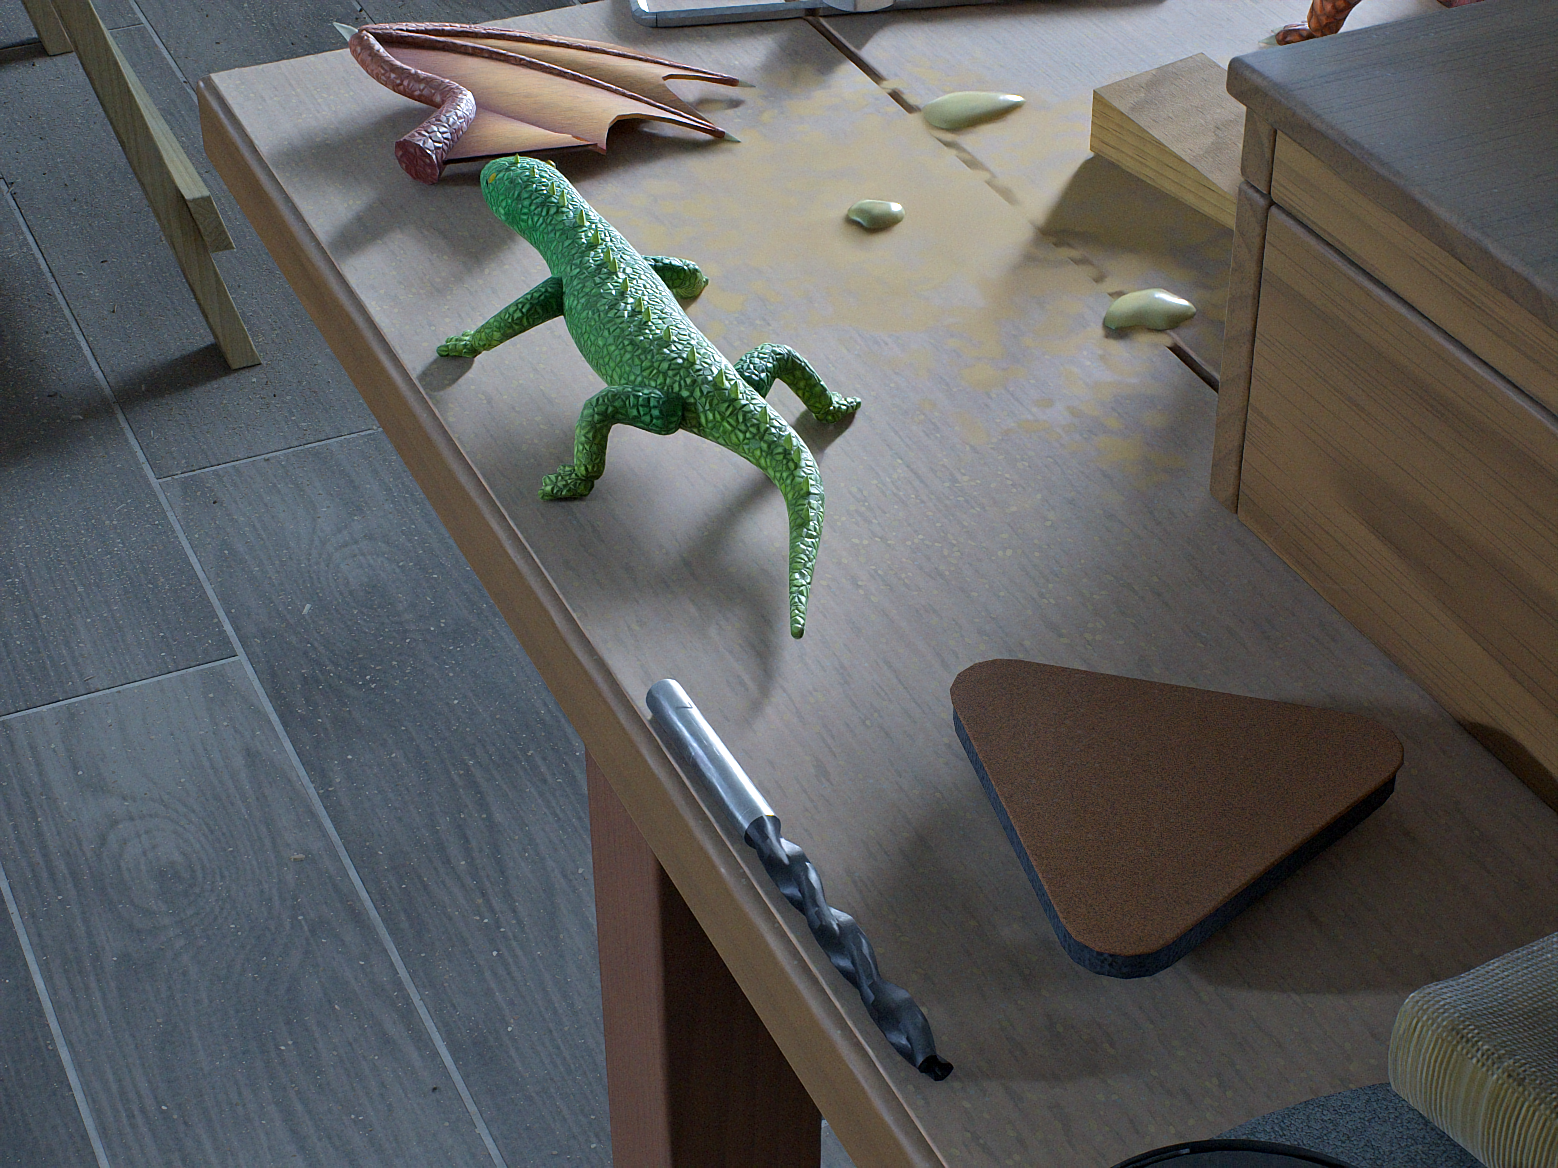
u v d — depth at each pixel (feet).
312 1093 4.724
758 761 1.683
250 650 5.712
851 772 1.674
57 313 6.793
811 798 1.655
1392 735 1.631
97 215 7.187
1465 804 1.648
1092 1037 1.497
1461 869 1.603
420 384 2.026
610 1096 3.040
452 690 5.604
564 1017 4.867
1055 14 2.525
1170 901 1.518
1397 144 1.637
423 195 2.255
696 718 1.681
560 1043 4.817
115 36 8.040
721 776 1.639
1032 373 2.035
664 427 1.902
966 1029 1.502
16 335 6.711
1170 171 2.234
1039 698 1.661
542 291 2.009
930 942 1.556
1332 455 1.756
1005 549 1.858
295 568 5.941
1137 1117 1.451
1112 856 1.548
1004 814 1.593
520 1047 4.810
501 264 2.165
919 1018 1.477
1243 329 1.813
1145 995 1.522
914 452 1.952
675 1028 2.792
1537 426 1.562
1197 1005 1.516
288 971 4.960
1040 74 2.427
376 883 5.146
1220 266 2.158
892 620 1.795
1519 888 1.590
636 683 1.744
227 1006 4.891
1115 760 1.614
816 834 1.629
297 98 2.396
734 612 1.803
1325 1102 1.447
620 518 1.889
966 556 1.852
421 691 5.602
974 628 1.788
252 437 6.349
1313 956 1.546
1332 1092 1.464
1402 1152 1.419
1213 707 1.653
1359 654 1.765
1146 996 1.521
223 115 2.380
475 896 5.117
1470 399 1.612
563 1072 4.762
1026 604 1.809
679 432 1.973
